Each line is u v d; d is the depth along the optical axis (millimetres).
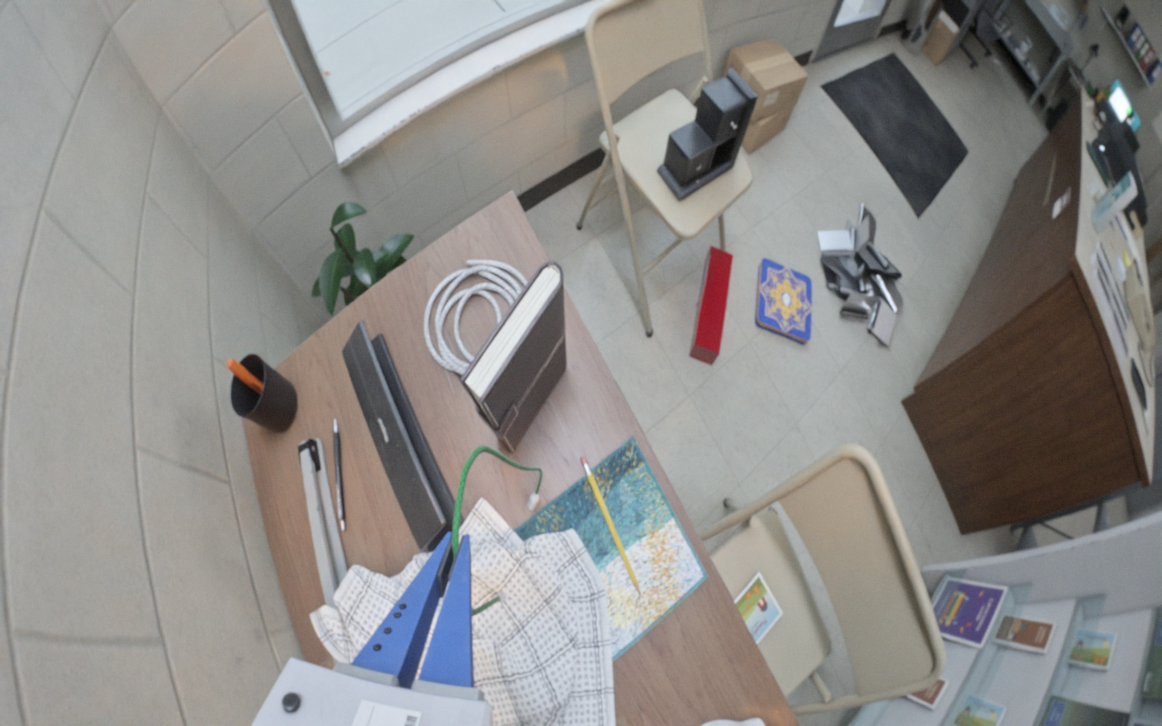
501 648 476
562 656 479
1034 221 1071
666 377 1429
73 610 128
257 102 667
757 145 1753
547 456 580
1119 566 368
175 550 310
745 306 1526
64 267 207
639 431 595
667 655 500
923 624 501
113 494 234
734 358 1460
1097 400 564
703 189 1130
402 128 1007
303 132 806
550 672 467
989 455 1039
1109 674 290
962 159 1971
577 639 489
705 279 1450
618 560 536
